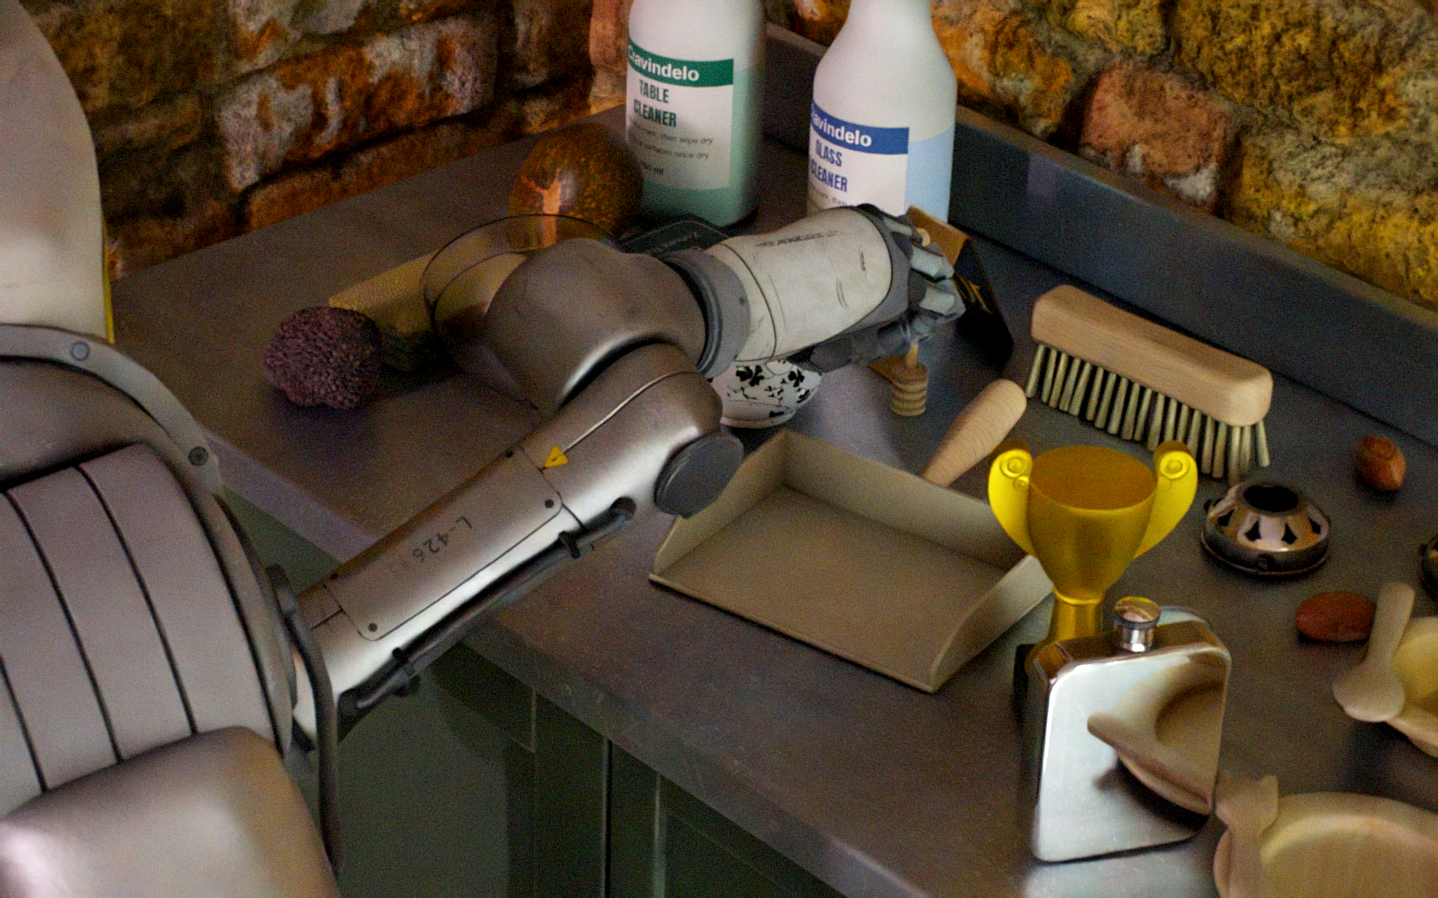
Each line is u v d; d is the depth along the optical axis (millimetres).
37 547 874
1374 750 1566
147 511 880
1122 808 1474
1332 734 1576
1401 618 1600
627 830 1651
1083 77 2016
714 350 1631
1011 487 1512
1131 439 1819
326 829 930
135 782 862
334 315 1800
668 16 1963
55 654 859
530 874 1747
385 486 1748
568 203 1927
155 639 866
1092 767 1456
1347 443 1823
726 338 1628
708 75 1971
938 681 1596
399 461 1772
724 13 1963
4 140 1000
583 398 1556
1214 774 1481
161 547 874
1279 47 1887
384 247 1994
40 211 959
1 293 942
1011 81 2044
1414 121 1839
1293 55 1883
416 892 1842
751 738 1557
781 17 2201
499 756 1731
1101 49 1999
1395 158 1865
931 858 1481
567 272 1580
